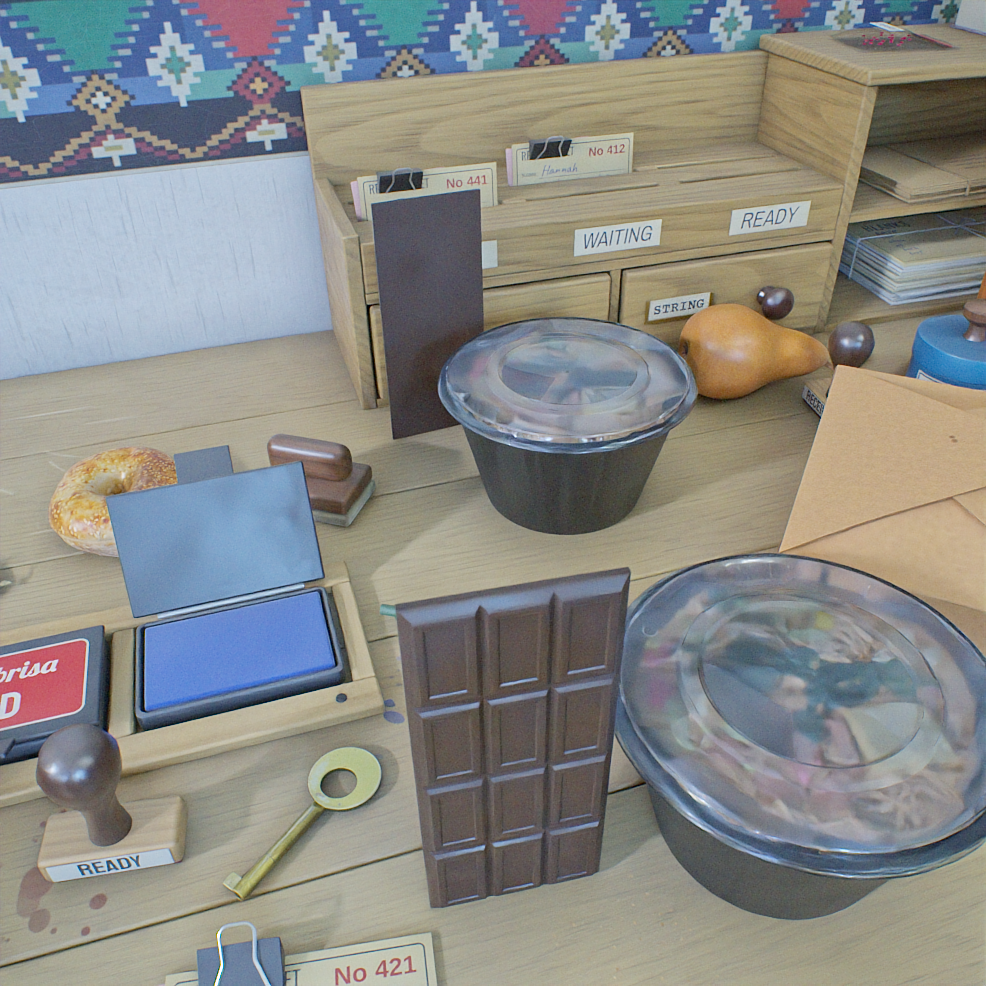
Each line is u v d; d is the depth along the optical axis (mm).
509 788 319
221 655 459
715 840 318
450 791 312
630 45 736
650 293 689
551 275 660
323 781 413
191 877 375
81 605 510
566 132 740
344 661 473
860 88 655
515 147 691
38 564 539
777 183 697
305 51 665
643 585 517
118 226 696
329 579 513
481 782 314
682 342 671
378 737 433
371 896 367
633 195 677
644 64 726
